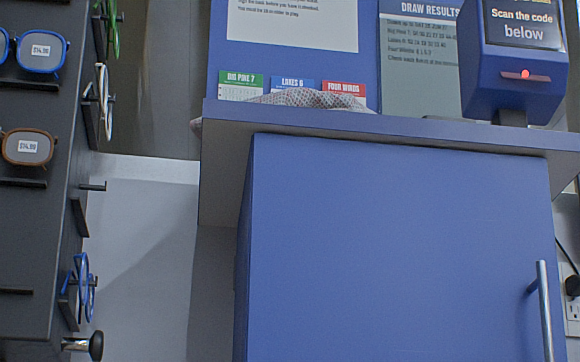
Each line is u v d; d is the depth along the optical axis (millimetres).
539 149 1127
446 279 1053
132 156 1439
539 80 1225
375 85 1504
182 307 1334
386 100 1492
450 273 1057
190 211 1393
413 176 1097
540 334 1045
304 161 1082
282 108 1088
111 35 7217
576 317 1420
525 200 1108
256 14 1520
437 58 1538
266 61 1489
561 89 1231
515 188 1112
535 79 1224
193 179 1440
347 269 1039
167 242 1368
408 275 1047
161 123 8568
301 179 1072
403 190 1088
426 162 1107
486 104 1250
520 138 1124
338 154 1092
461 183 1103
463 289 1052
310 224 1052
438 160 1110
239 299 1185
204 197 1286
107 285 1329
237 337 1183
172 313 1329
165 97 8112
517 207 1103
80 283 956
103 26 1213
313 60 1504
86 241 1349
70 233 1012
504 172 1119
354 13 1551
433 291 1045
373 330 1016
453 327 1032
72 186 1007
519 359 1030
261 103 1086
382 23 1547
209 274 1360
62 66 1025
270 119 1080
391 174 1093
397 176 1093
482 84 1217
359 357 1002
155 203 1389
